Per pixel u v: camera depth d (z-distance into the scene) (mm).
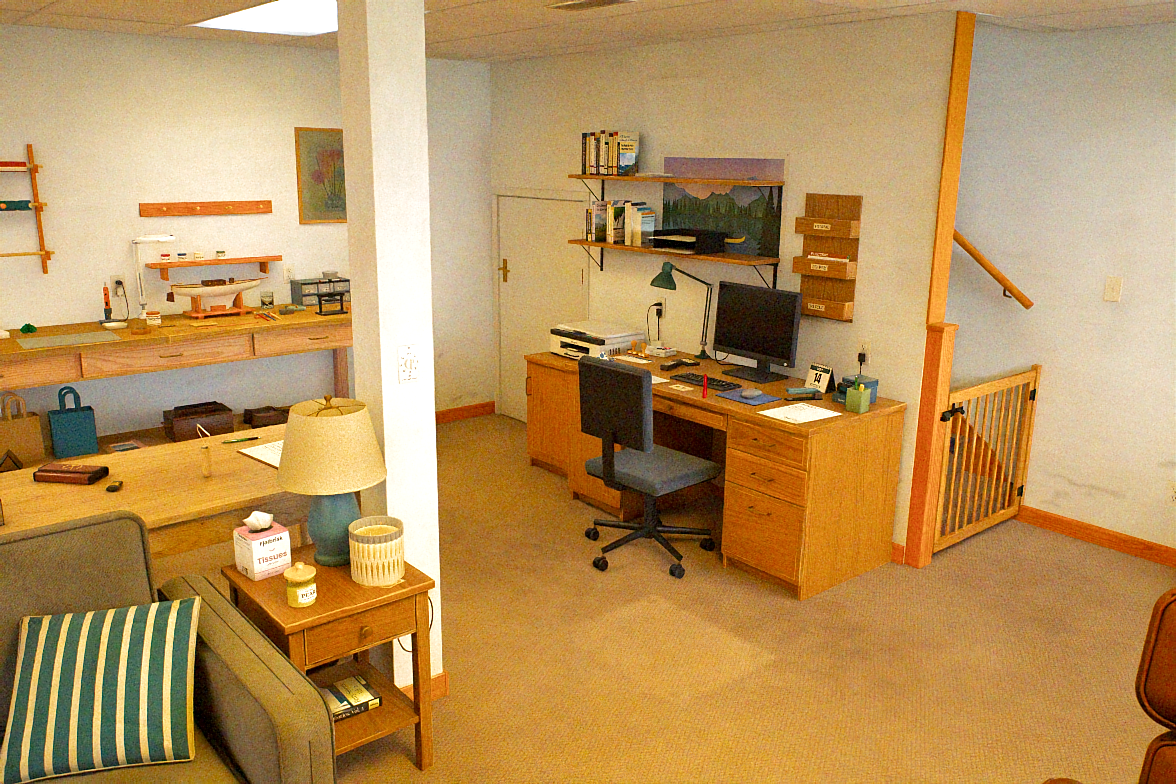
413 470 2944
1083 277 4374
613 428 4022
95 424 5003
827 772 2810
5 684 2237
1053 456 4603
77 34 4608
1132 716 3109
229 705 2157
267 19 4181
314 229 5561
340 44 2704
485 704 3137
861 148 4107
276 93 5269
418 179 2761
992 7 3619
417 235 2794
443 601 3851
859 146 4113
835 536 3951
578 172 5579
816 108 4253
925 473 4104
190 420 4895
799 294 4244
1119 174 4193
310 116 5416
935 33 3775
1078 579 4117
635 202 5091
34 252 4574
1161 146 4050
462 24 4274
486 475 5355
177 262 4998
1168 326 4131
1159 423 4216
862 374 4271
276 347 4918
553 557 4281
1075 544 4489
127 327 4734
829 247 4298
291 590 2484
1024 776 2802
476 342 6444
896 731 3014
